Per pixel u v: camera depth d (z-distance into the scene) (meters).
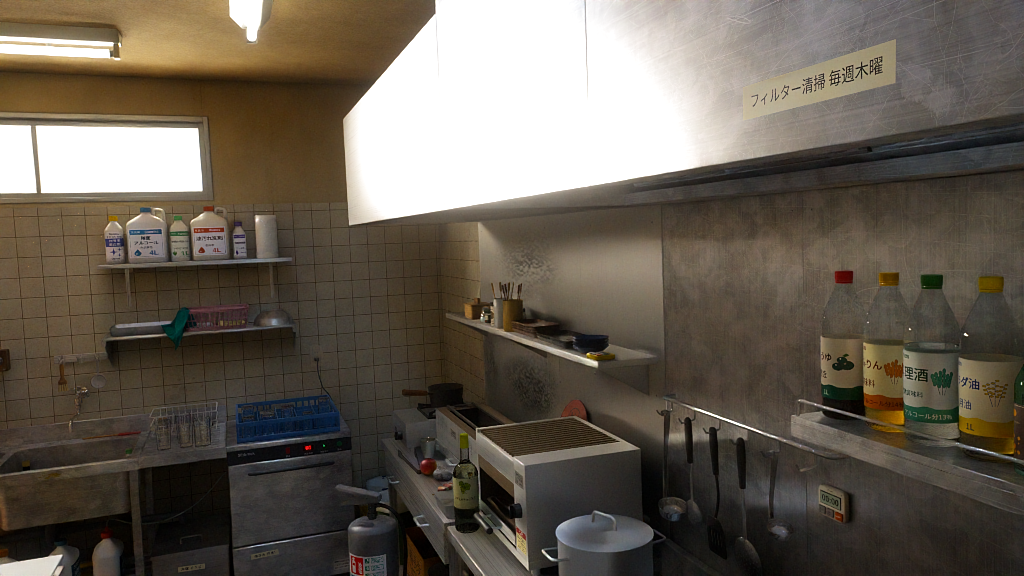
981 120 0.573
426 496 2.936
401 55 2.384
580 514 2.244
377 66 4.011
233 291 4.308
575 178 1.238
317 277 4.457
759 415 1.863
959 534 1.367
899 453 1.231
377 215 2.949
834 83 0.704
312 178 4.418
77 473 3.560
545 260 3.090
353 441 4.579
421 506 3.030
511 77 1.486
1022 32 0.541
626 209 2.431
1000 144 1.147
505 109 1.528
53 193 4.050
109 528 4.166
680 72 0.937
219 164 4.248
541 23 1.332
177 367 4.233
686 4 0.918
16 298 3.966
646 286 2.341
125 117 4.078
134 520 3.662
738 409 1.940
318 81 4.337
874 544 1.550
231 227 4.286
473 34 1.692
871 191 1.500
